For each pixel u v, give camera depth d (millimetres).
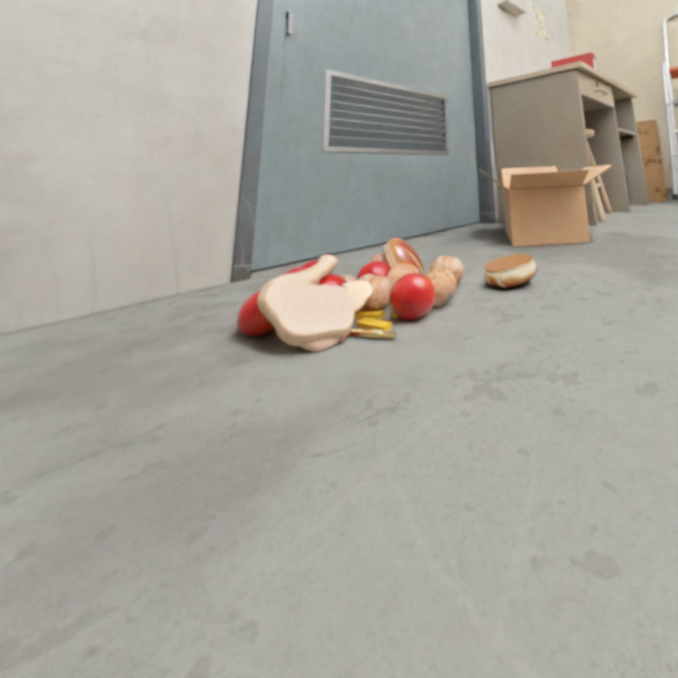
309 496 252
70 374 442
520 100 1732
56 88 679
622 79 2693
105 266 685
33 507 254
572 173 1066
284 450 297
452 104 1691
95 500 257
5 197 610
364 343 487
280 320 468
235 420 338
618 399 341
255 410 352
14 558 218
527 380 380
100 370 448
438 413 334
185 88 838
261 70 975
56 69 683
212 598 192
